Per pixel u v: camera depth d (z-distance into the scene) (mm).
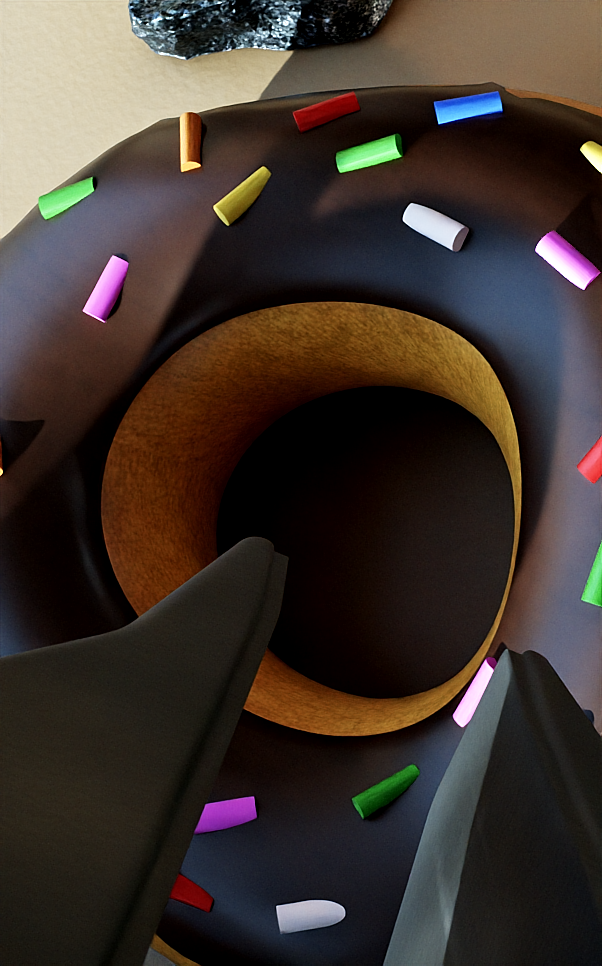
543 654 162
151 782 75
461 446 212
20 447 190
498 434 184
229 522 220
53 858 65
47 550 187
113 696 82
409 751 170
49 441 190
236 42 233
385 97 185
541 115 181
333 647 212
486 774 110
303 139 185
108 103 239
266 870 169
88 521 189
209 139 189
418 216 179
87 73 241
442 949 104
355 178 182
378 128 183
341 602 213
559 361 170
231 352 193
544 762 100
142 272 188
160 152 191
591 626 160
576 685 160
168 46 231
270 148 185
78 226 192
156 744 79
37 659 82
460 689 175
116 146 196
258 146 186
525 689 112
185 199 187
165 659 89
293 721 180
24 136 242
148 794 74
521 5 223
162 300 189
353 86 228
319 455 218
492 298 177
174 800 74
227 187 186
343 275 183
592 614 160
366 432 217
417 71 225
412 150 181
